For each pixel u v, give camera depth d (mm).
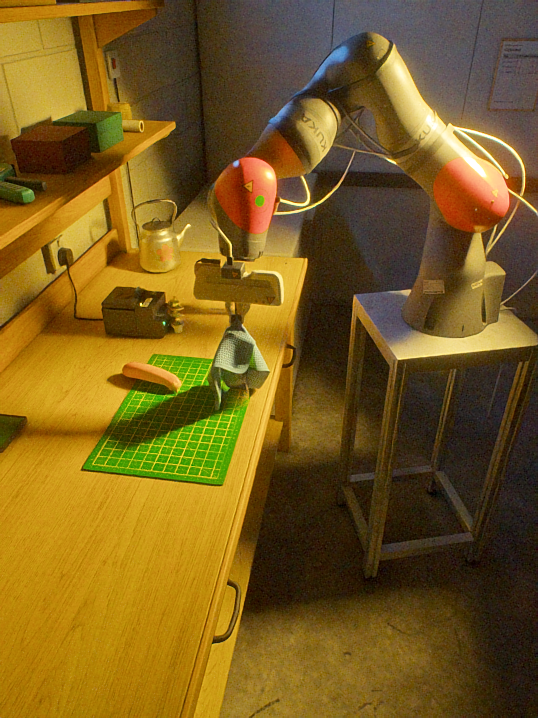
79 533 1044
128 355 1548
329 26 2876
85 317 1728
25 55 1549
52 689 815
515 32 2770
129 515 1078
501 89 2898
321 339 3355
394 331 1589
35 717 785
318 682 1704
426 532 2166
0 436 1249
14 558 1000
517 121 2974
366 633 1830
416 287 1596
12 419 1298
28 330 1586
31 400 1381
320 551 2094
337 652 1779
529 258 3352
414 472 2239
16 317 1542
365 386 2958
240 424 1295
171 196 2817
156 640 873
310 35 2910
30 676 830
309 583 1982
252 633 1831
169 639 874
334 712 1635
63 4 1190
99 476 1165
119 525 1059
